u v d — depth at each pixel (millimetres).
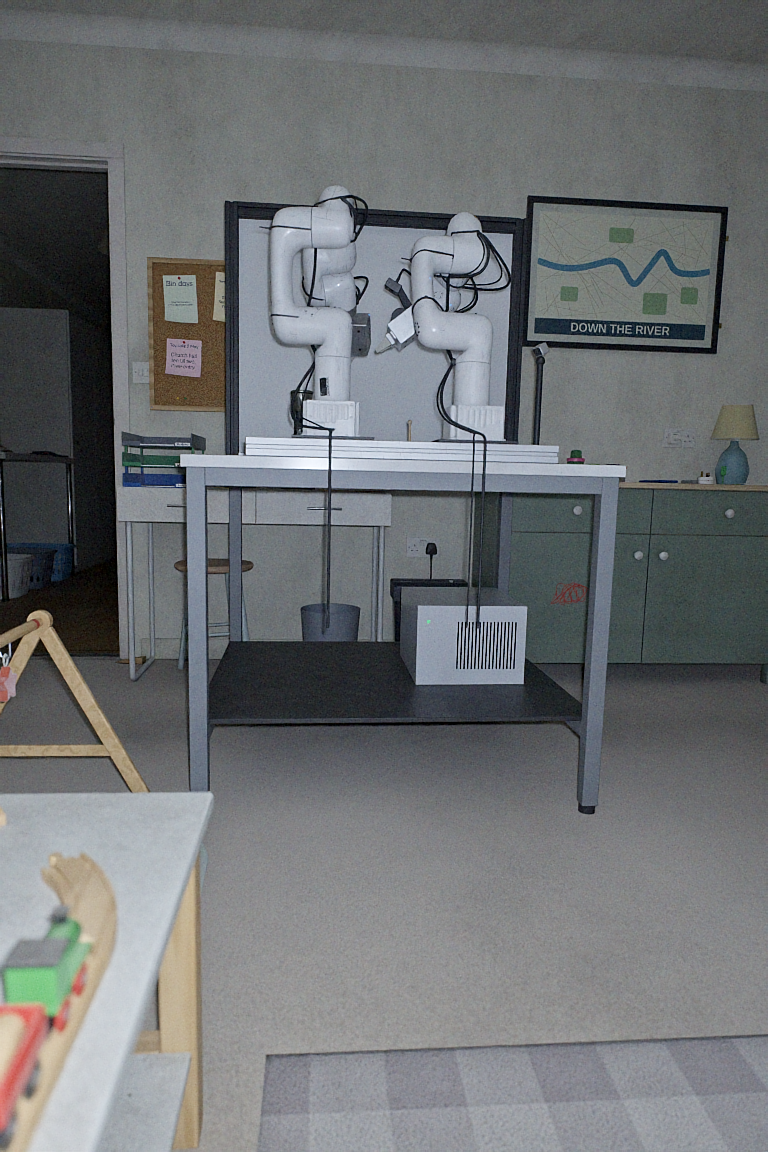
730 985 1181
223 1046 1030
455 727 2399
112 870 688
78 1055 468
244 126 2948
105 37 2858
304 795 1857
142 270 2992
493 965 1218
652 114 3064
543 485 1663
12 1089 386
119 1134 741
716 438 3136
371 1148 875
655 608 2900
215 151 2952
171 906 634
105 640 3537
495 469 1638
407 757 2129
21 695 2633
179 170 2951
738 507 2870
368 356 2483
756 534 2891
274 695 1902
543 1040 1055
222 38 2880
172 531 3144
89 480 6127
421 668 2027
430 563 3229
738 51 2928
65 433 5688
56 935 494
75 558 5825
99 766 2010
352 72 2951
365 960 1223
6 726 2308
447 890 1439
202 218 2983
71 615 4140
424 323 1630
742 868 1547
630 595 2884
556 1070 998
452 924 1329
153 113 2915
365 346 1912
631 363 3199
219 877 1467
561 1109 936
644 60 2993
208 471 1589
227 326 2389
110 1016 502
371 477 1624
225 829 1668
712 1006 1132
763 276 3193
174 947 832
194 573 1616
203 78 2912
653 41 2877
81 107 2891
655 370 3212
